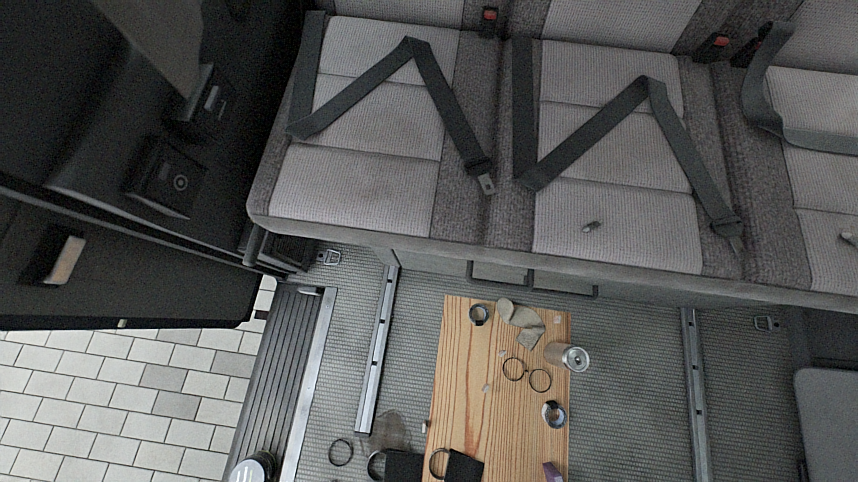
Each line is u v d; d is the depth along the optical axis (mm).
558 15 699
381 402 891
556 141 629
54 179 370
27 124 345
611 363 925
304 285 1003
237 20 618
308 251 967
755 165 617
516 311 962
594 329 952
